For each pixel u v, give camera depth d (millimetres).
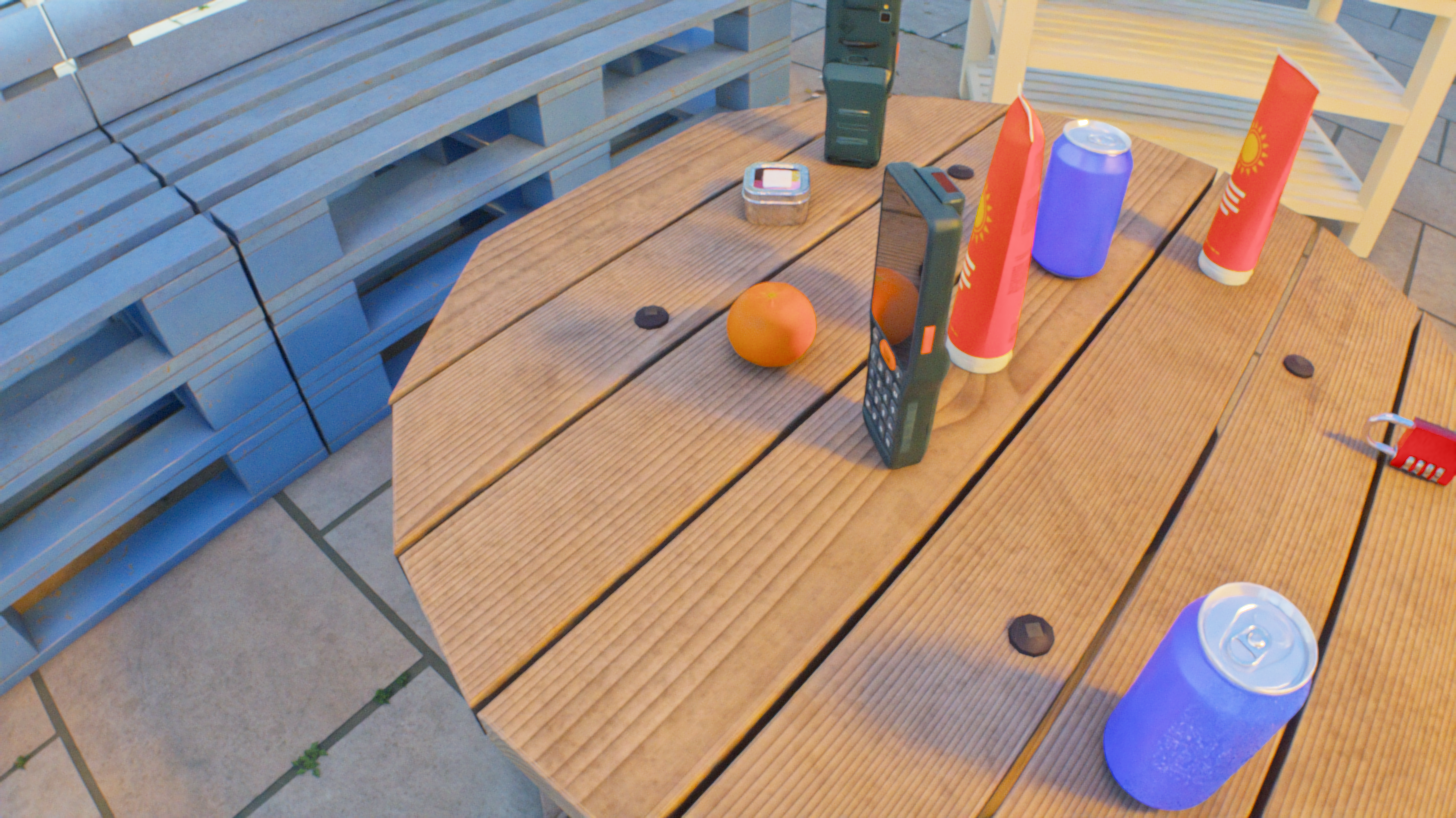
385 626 1126
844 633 499
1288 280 717
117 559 1171
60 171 1208
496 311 684
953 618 485
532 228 767
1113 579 500
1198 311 680
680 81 1580
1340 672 448
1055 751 426
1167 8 1819
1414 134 1510
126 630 1109
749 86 1732
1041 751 427
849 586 501
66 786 943
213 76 1436
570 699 453
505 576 508
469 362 641
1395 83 1590
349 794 961
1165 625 476
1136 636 472
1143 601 488
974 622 483
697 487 555
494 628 483
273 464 1261
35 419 975
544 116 1364
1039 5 1779
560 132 1408
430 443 584
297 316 1179
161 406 1405
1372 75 1611
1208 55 1617
